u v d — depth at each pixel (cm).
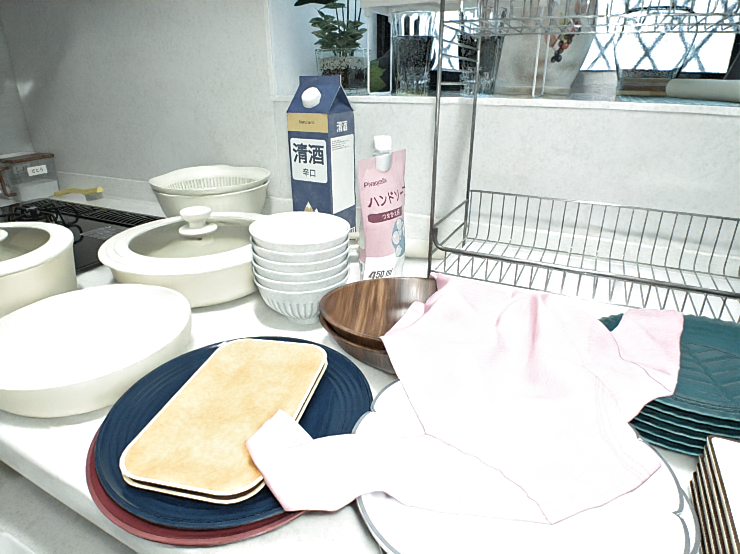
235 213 78.4
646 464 30.7
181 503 30.6
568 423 33.7
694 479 30.8
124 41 101.3
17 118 127.3
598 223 70.9
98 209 108.3
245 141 96.0
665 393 35.3
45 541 50.0
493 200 77.1
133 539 32.9
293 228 60.8
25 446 38.3
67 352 51.5
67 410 40.0
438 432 35.0
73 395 39.2
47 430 40.1
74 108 117.4
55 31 110.5
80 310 56.5
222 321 59.0
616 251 70.3
